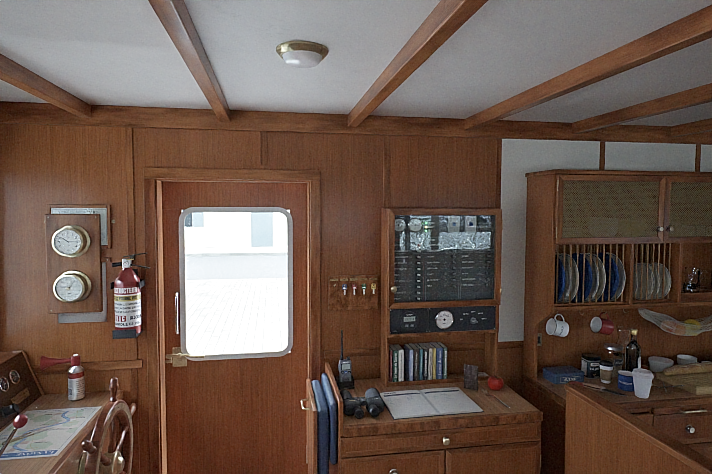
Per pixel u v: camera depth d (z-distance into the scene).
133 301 2.159
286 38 1.322
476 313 2.433
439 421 1.995
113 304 2.257
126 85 1.835
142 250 2.266
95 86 1.852
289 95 1.989
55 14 1.164
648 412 2.275
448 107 2.216
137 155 2.240
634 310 2.721
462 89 1.882
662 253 2.586
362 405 2.078
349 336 2.464
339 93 1.952
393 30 1.261
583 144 2.637
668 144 2.730
